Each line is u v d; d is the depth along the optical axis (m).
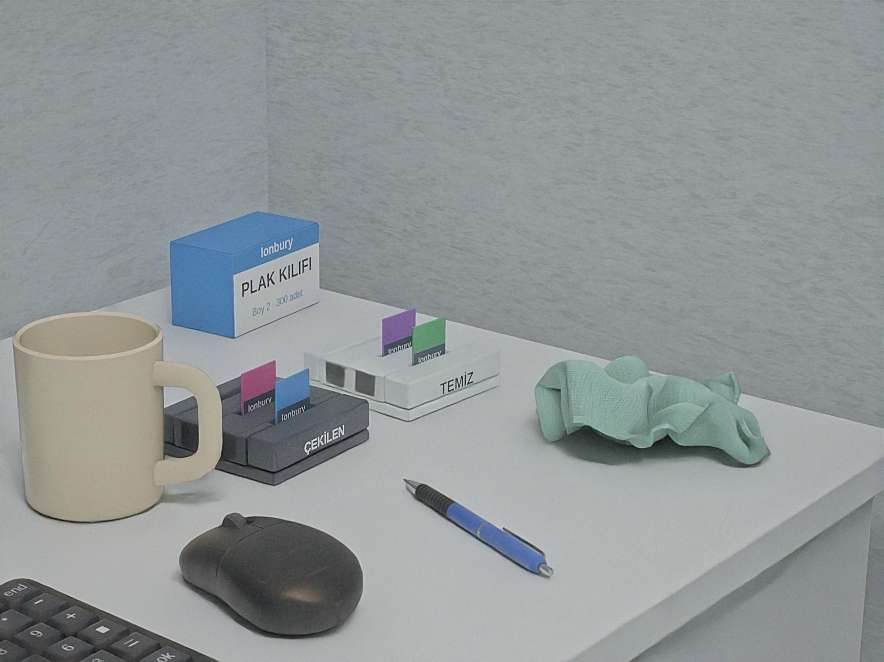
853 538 1.236
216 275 1.379
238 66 1.538
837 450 1.203
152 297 1.474
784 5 1.278
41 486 1.090
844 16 1.255
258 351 1.363
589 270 1.421
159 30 1.464
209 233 1.416
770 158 1.311
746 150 1.321
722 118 1.326
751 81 1.306
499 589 1.020
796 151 1.298
